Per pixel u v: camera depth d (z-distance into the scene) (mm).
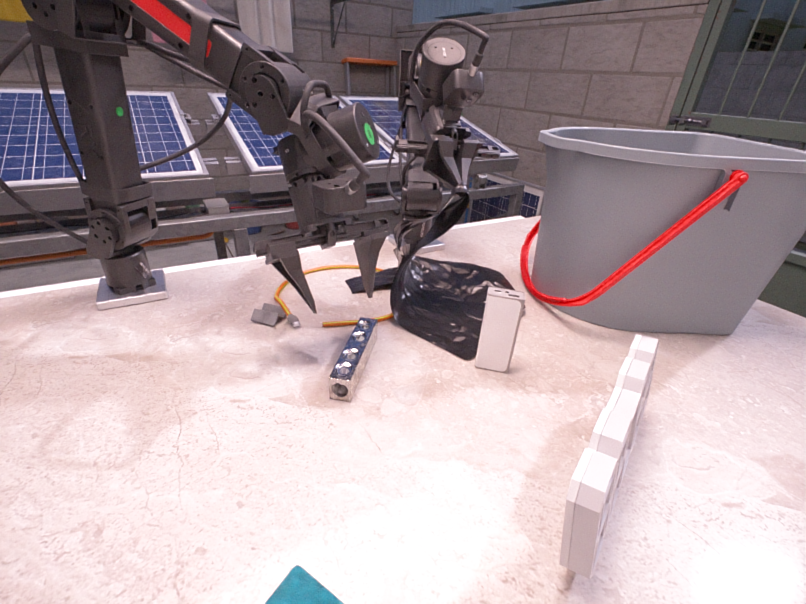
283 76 416
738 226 530
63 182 989
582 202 577
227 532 326
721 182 492
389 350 552
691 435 443
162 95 1489
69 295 637
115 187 539
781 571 321
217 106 1502
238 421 428
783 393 513
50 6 425
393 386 488
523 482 380
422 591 296
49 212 1456
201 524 331
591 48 1961
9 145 1068
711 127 1617
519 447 417
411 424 437
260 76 414
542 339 594
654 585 307
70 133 1170
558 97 2170
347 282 717
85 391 456
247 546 318
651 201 522
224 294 664
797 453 428
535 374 522
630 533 342
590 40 1957
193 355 521
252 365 510
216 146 3002
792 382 534
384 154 1463
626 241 557
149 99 1442
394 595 293
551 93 2201
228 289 679
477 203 2385
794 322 676
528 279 748
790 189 504
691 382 523
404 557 316
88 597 282
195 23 414
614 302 605
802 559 330
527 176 2464
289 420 433
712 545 337
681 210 519
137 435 406
